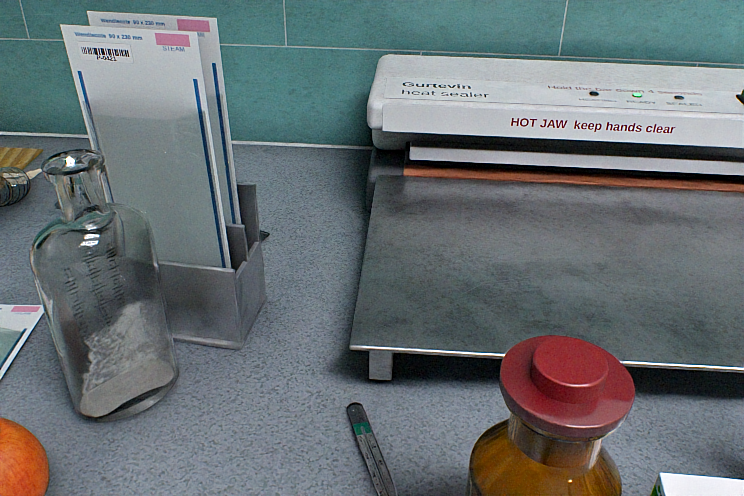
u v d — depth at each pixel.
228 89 0.799
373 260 0.534
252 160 0.796
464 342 0.455
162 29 0.446
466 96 0.618
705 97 0.626
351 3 0.735
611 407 0.271
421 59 0.707
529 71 0.680
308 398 0.480
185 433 0.452
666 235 0.571
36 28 0.776
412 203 0.611
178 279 0.500
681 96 0.624
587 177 0.656
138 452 0.438
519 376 0.285
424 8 0.732
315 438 0.450
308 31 0.755
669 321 0.475
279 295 0.580
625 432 0.457
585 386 0.268
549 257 0.541
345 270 0.612
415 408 0.474
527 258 0.539
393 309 0.483
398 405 0.476
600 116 0.598
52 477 0.421
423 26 0.742
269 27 0.756
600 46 0.739
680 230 0.578
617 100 0.616
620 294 0.501
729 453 0.442
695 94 0.632
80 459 0.433
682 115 0.595
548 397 0.275
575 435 0.265
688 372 0.506
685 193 0.633
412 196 0.622
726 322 0.475
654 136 0.604
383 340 0.455
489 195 0.625
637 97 0.623
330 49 0.764
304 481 0.422
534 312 0.482
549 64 0.700
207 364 0.508
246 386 0.490
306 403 0.476
